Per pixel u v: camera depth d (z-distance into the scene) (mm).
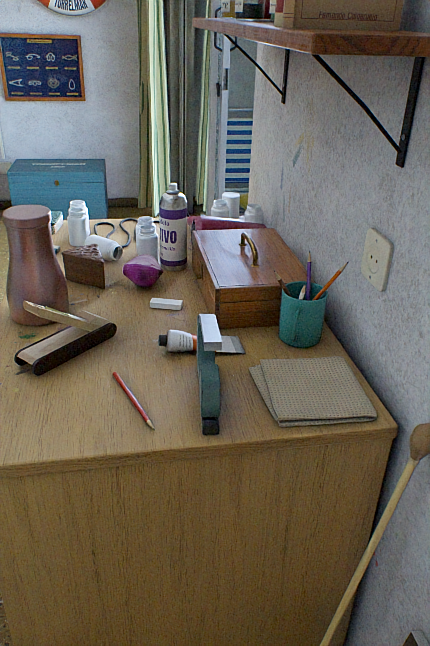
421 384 777
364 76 894
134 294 1145
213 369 779
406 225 792
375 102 863
